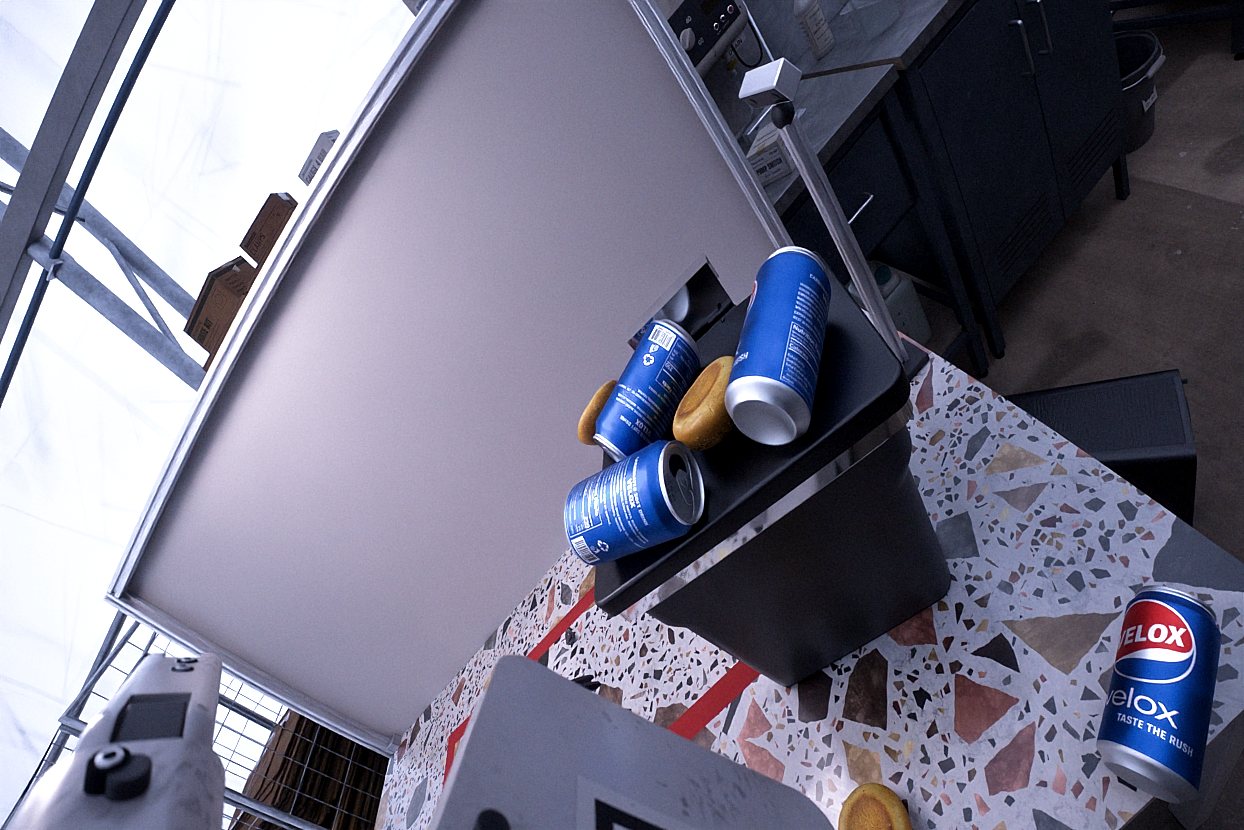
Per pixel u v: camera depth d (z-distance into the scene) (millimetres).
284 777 1397
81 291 1211
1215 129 1152
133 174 1385
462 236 803
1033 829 323
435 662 1154
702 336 491
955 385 592
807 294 323
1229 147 1099
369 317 815
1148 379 791
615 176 826
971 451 531
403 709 1193
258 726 2412
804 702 523
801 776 480
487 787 54
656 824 64
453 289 833
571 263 866
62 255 1184
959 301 1242
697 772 82
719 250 922
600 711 84
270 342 786
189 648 943
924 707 431
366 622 1060
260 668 1041
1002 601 428
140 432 1695
